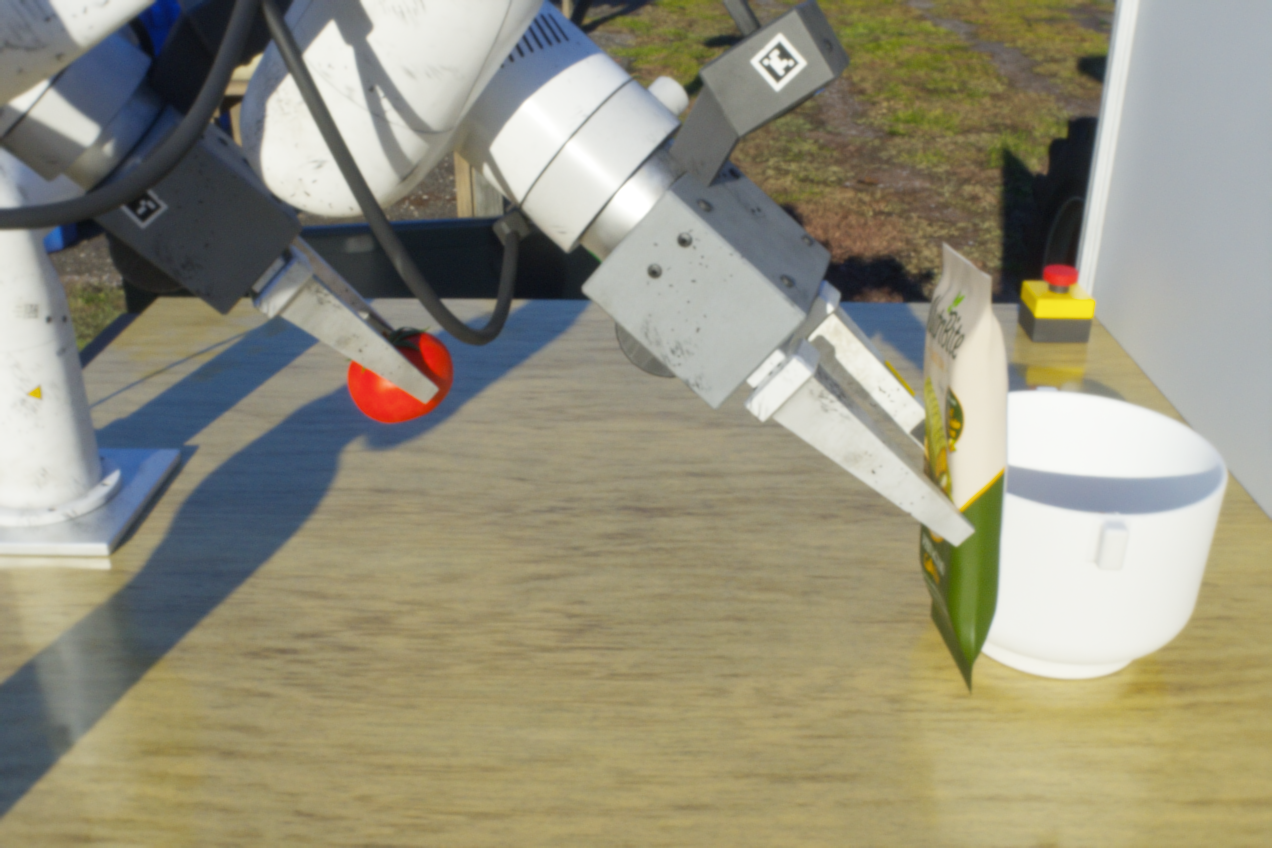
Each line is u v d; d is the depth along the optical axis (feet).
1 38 1.131
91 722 2.791
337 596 3.256
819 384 1.646
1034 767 2.664
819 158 18.245
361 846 2.456
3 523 3.492
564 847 2.456
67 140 1.789
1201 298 4.101
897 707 2.848
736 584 3.311
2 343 3.307
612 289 1.669
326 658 3.013
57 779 2.621
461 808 2.554
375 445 4.046
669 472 3.881
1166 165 4.392
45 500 3.524
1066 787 2.607
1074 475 3.272
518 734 2.763
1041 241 9.859
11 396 3.373
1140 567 2.684
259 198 1.867
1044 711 2.833
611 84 1.699
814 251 1.879
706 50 26.759
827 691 2.902
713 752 2.711
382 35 1.408
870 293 12.907
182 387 4.461
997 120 20.586
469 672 2.966
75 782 2.614
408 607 3.211
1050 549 2.695
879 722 2.801
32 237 3.244
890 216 15.539
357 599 3.243
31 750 2.703
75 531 3.471
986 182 17.018
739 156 18.180
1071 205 9.284
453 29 1.406
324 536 3.530
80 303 12.652
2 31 1.127
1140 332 4.627
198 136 1.115
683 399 4.372
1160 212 4.445
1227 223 3.912
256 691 2.896
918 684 2.925
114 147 1.833
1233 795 2.581
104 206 1.038
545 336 4.905
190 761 2.677
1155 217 4.490
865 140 19.318
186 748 2.715
